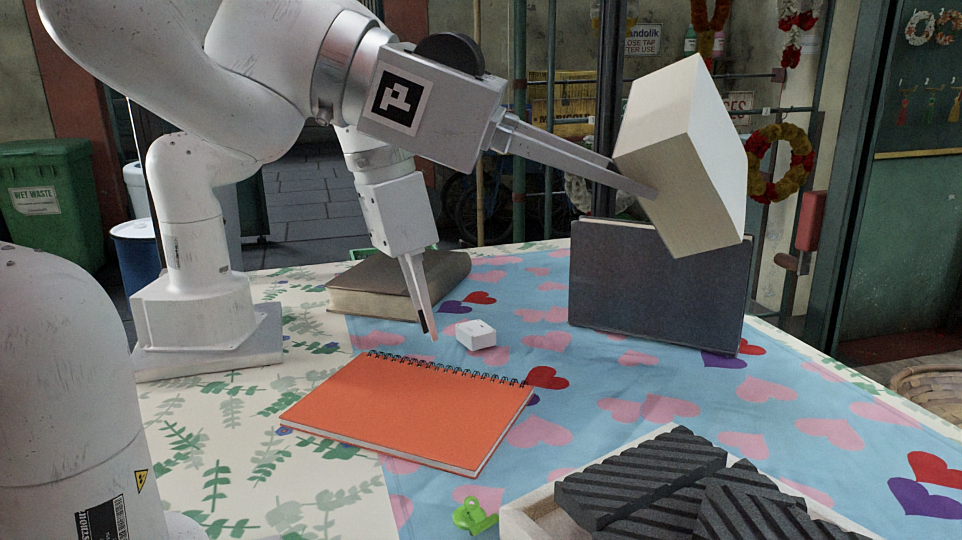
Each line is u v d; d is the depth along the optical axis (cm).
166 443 67.9
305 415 70.3
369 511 57.1
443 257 112.1
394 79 39.9
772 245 280.0
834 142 253.3
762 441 65.8
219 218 84.7
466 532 54.3
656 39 487.3
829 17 227.5
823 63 232.8
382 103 40.6
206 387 79.3
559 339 90.1
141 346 86.2
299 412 70.9
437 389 74.6
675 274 82.8
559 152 41.2
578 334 91.5
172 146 78.7
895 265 283.3
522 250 130.8
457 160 41.4
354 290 98.1
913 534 52.9
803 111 237.9
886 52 92.9
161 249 112.2
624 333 89.1
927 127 260.7
